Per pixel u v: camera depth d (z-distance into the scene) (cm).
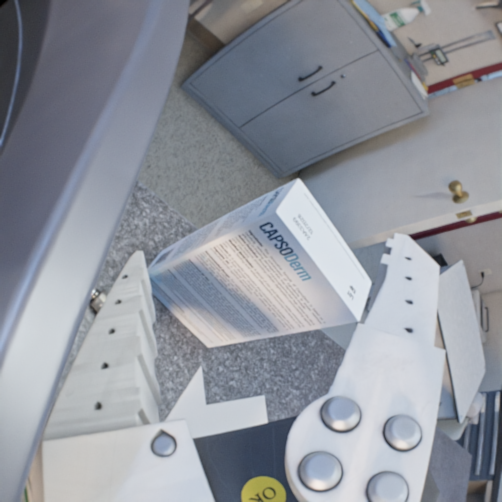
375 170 163.6
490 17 116.3
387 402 5.9
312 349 43.7
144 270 9.7
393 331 8.2
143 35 5.0
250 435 6.2
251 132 174.2
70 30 6.1
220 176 168.8
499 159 115.6
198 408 31.1
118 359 7.4
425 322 8.5
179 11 5.6
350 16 109.6
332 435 5.4
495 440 173.6
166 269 26.4
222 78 147.8
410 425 5.4
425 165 141.9
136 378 7.1
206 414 31.6
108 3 5.7
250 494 5.4
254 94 153.6
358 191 162.5
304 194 21.2
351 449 5.3
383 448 5.3
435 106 163.1
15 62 8.2
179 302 29.1
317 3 107.1
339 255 22.8
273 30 121.9
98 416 6.4
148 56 5.0
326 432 5.5
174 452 5.4
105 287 26.5
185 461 5.3
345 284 22.7
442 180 130.3
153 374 8.8
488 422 184.7
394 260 10.3
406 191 140.7
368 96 142.2
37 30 7.0
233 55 135.8
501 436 172.3
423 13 128.6
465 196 117.1
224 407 33.1
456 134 139.8
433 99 168.4
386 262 10.2
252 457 5.9
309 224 21.0
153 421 7.5
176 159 150.6
